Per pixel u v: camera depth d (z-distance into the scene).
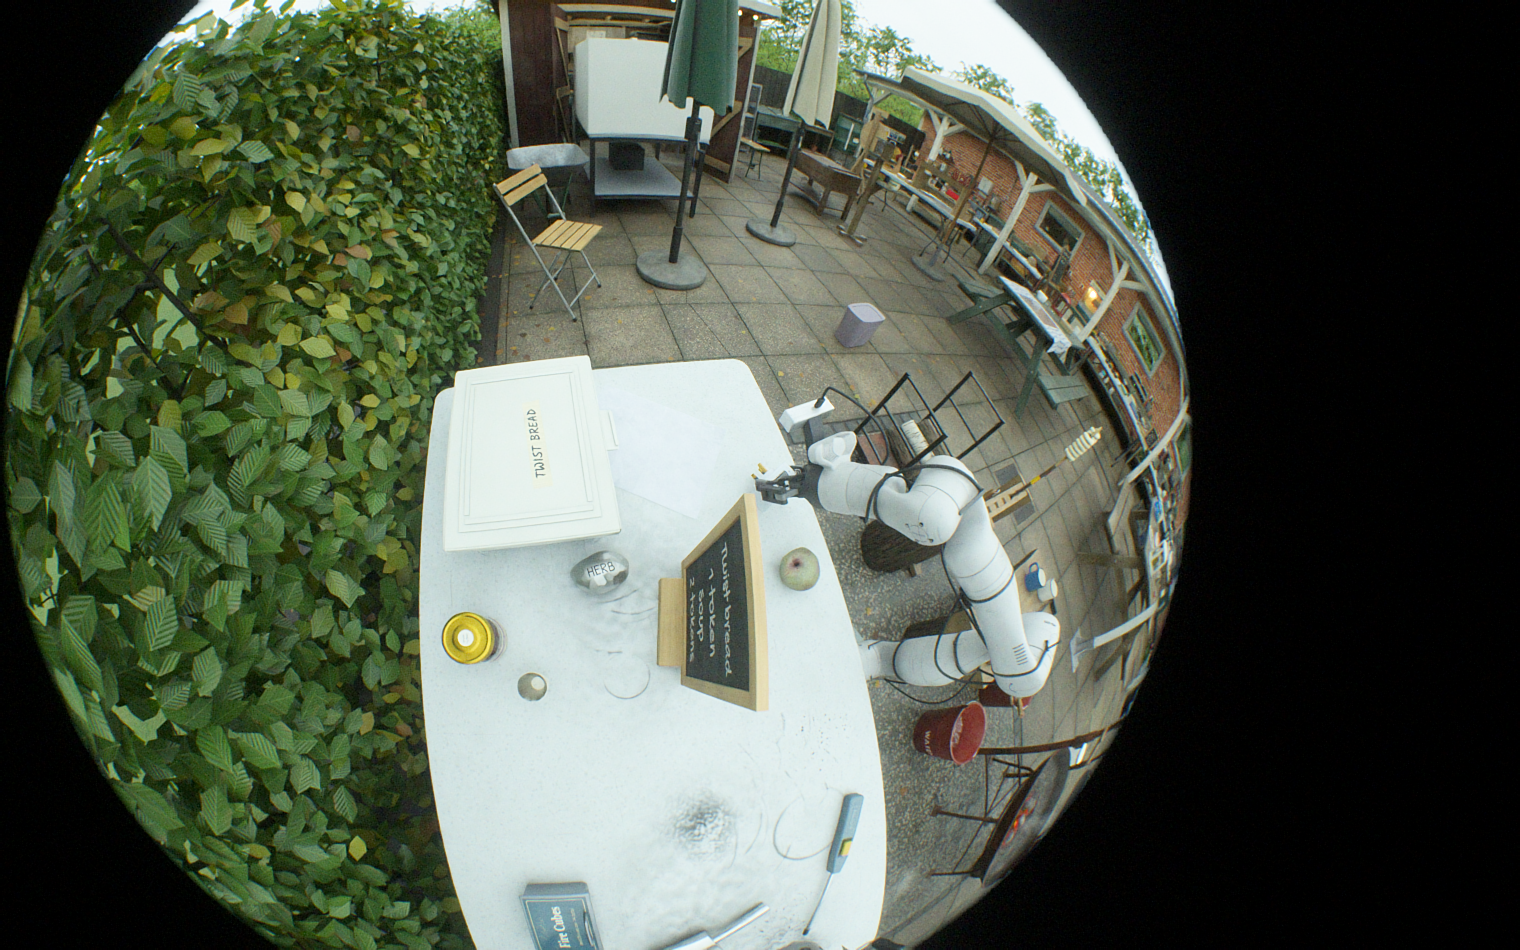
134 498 0.138
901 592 1.179
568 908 0.237
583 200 3.069
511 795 0.373
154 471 0.165
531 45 2.416
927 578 1.198
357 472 0.529
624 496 0.644
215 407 0.557
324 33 0.235
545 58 2.580
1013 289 1.529
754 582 0.284
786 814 0.337
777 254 2.605
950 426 1.674
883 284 2.542
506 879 0.285
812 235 2.938
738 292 2.234
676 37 1.016
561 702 0.459
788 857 0.287
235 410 0.331
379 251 0.705
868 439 1.386
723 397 0.770
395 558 0.629
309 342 0.447
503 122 3.102
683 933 0.214
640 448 0.696
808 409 0.469
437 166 1.170
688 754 0.412
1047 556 1.137
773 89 4.239
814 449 0.432
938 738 0.691
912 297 2.492
